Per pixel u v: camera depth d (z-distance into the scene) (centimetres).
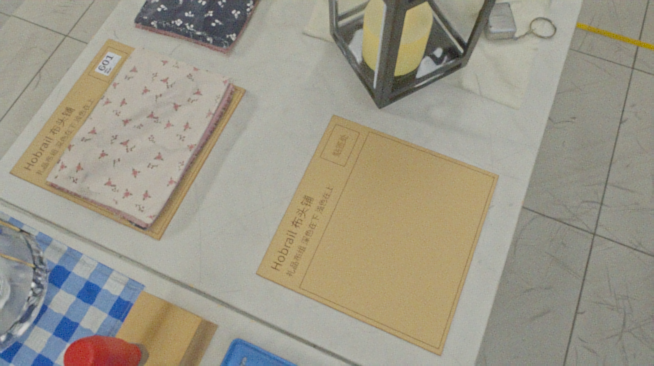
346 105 63.4
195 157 59.8
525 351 122.1
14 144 62.4
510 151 60.3
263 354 51.3
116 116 60.6
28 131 63.1
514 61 65.3
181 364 45.8
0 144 148.7
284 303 53.8
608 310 125.3
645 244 131.7
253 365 51.0
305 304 53.7
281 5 70.2
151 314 46.9
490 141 60.9
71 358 33.6
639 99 149.2
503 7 66.2
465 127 61.7
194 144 58.8
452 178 58.7
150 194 56.5
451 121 62.1
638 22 160.6
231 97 63.1
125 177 57.4
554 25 67.1
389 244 55.7
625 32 159.2
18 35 164.9
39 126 63.4
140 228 57.1
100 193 57.0
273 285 54.6
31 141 62.5
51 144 61.9
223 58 66.8
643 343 122.0
